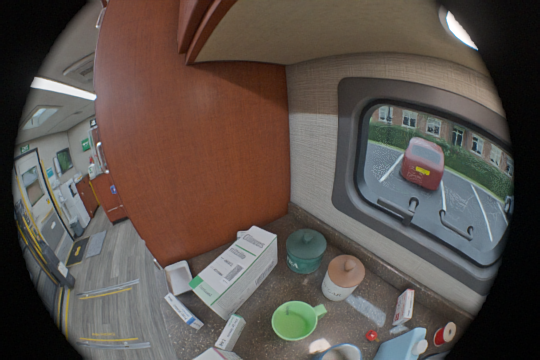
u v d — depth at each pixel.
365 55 0.217
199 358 0.112
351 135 0.335
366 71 0.237
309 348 0.200
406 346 0.067
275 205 0.608
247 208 0.537
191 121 0.346
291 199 0.644
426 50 0.085
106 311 0.602
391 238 0.293
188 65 0.283
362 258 0.376
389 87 0.205
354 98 0.287
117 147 0.255
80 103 0.958
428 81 0.128
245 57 0.311
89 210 1.936
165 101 0.290
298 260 0.378
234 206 0.504
